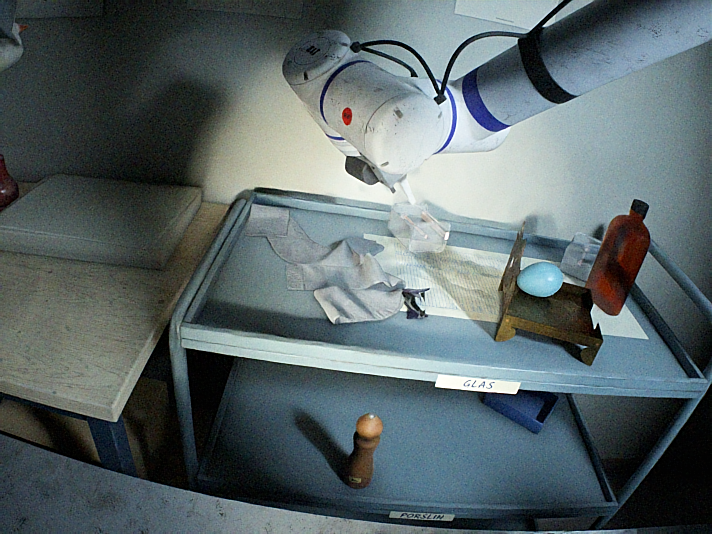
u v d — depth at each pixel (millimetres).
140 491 518
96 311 710
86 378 589
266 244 891
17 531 426
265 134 1036
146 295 768
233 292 746
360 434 792
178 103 999
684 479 1607
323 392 1065
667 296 1225
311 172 1079
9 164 1063
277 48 942
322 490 844
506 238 1070
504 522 1187
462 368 651
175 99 995
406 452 950
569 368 701
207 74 968
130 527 473
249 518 519
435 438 992
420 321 754
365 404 1052
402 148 542
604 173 1057
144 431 1016
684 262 1169
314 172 1078
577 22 434
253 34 927
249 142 1045
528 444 1003
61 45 920
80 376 589
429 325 749
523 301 786
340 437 961
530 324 709
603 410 1448
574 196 1090
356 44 583
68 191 955
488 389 669
